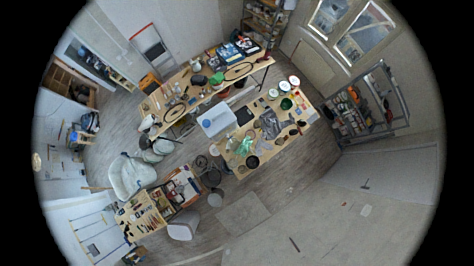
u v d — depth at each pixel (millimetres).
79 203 815
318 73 1677
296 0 840
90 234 682
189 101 1175
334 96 1490
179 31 1392
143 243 1716
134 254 1374
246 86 2097
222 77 1126
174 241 1772
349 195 1036
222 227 1839
